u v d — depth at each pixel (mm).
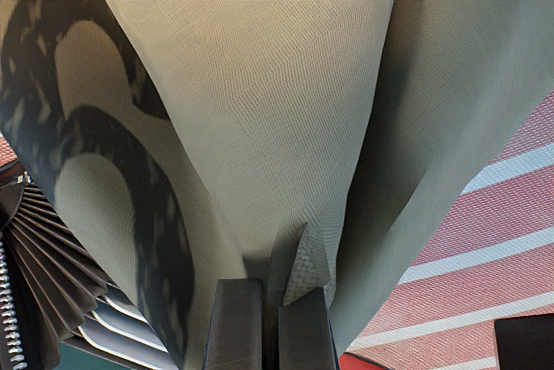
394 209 131
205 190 136
